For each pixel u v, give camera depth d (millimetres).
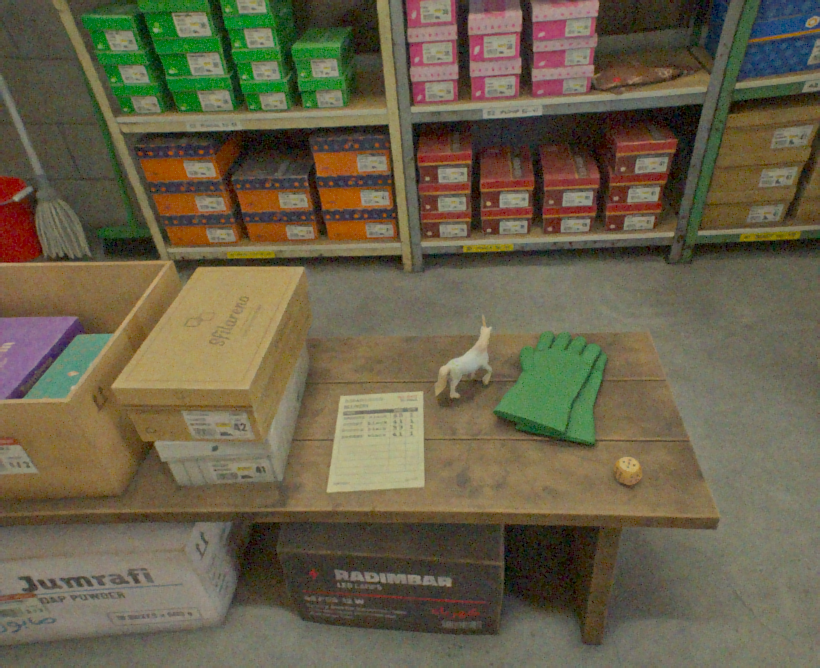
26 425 891
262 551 1375
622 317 1935
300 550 1092
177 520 967
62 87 2328
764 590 1239
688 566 1282
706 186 1974
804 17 1721
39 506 983
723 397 1640
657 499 907
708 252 2187
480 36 1767
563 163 2089
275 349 939
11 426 894
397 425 1051
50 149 2475
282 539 1114
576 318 1948
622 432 1010
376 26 2122
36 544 1126
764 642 1168
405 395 1108
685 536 1334
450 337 1236
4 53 2281
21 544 1129
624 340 1190
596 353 1114
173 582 1149
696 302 1968
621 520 899
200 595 1175
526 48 2000
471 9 1824
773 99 1916
